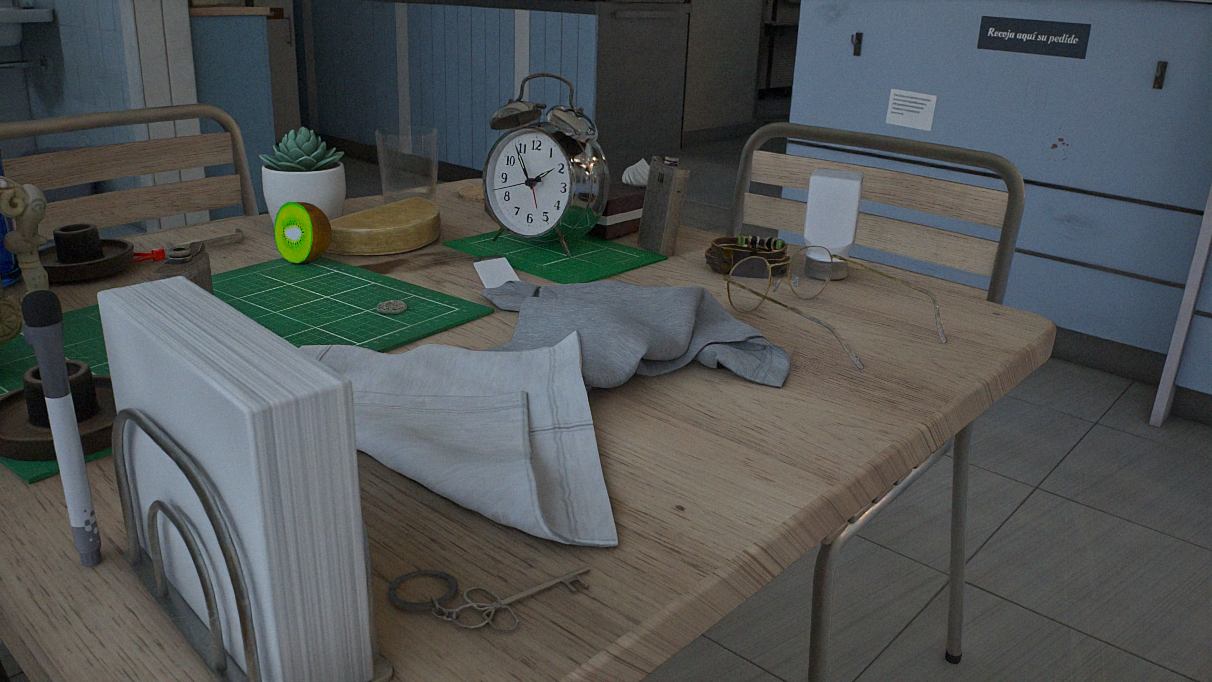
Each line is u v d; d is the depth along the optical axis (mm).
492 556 437
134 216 1349
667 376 642
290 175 912
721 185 4865
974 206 1246
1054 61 2493
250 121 3590
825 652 1049
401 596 406
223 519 312
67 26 3763
